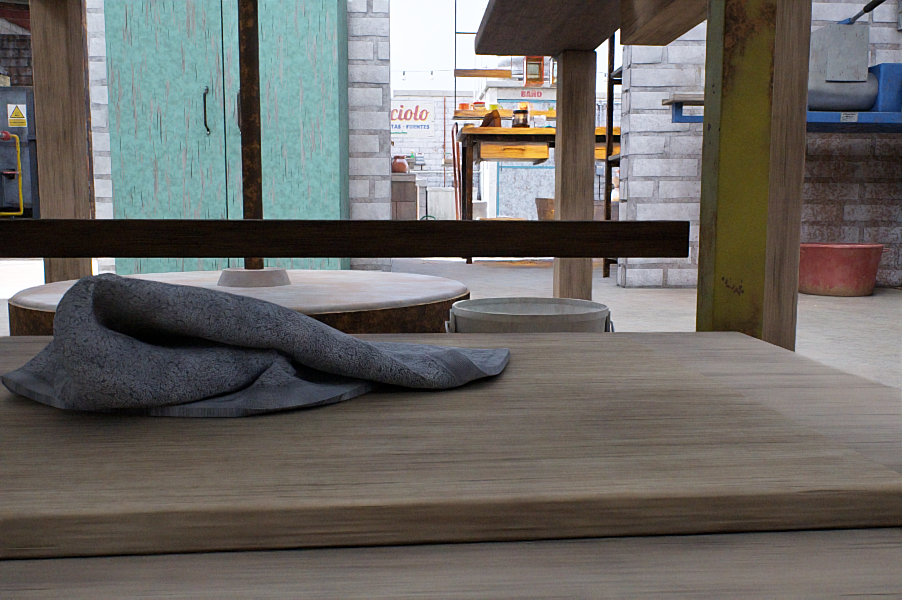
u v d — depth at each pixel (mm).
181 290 330
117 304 324
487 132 4935
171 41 2754
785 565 221
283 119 2806
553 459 270
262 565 220
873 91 3076
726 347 583
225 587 207
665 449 282
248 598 201
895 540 238
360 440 292
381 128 3270
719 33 647
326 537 230
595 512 237
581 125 1588
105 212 3237
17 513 222
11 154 7349
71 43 1525
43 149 1529
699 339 620
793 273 761
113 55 2747
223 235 832
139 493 236
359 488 241
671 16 982
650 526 239
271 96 2795
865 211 3434
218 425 312
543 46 1542
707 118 673
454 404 348
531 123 11689
